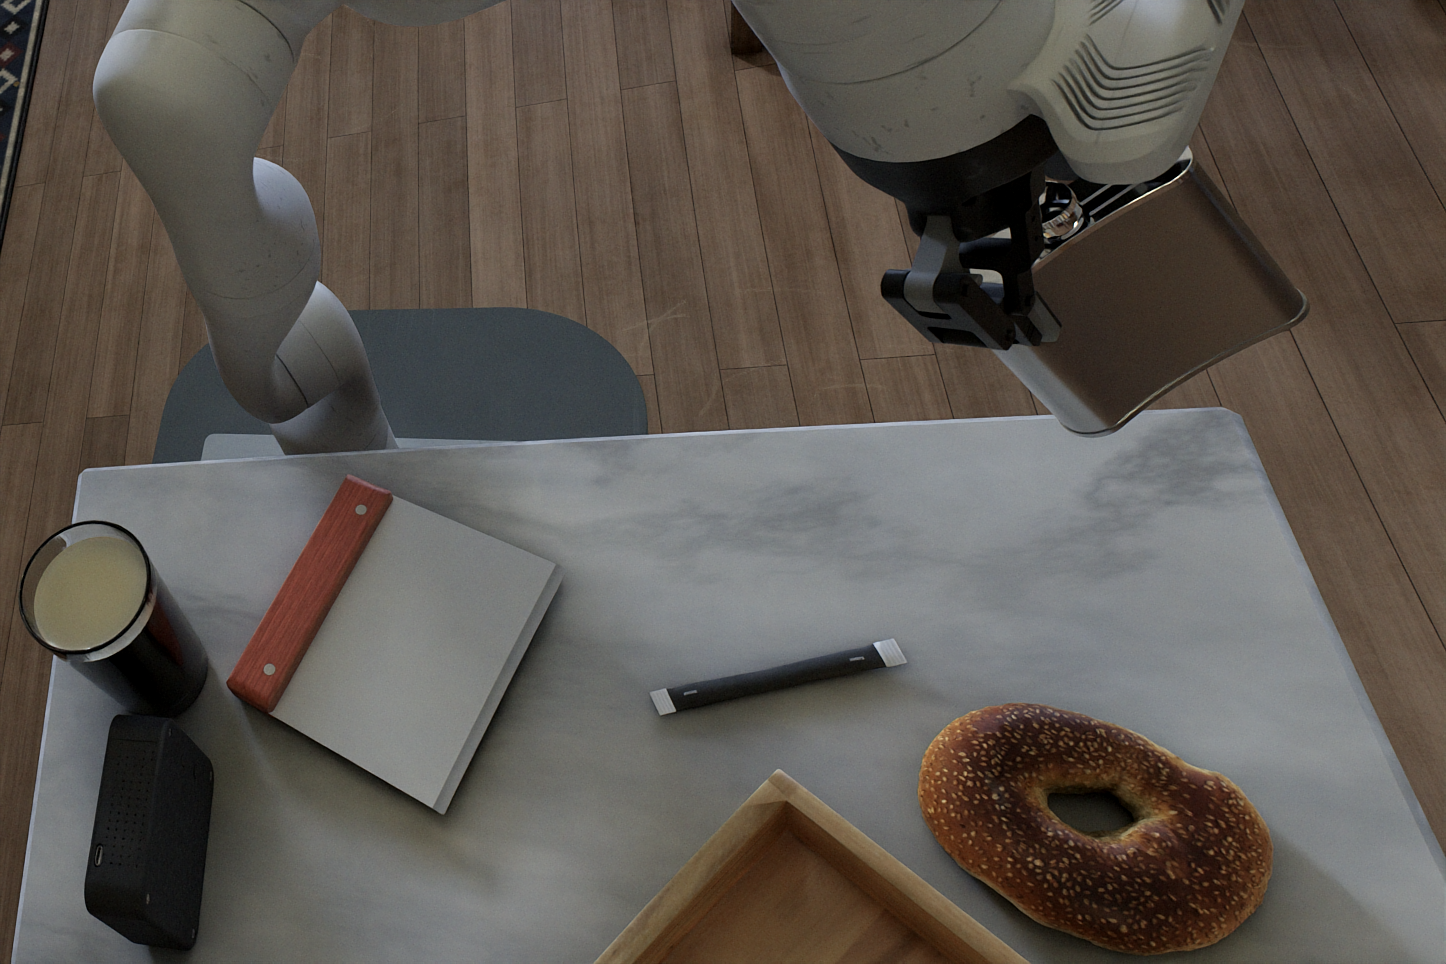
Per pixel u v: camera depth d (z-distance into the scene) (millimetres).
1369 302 1408
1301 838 619
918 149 505
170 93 649
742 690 707
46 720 840
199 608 841
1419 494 1311
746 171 1710
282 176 832
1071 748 635
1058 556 701
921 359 1510
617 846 693
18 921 780
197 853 745
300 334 1032
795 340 1568
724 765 697
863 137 508
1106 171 461
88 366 1909
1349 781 624
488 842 713
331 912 722
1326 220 1462
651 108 1811
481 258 1774
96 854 692
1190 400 1407
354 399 1097
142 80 652
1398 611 1269
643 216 1724
